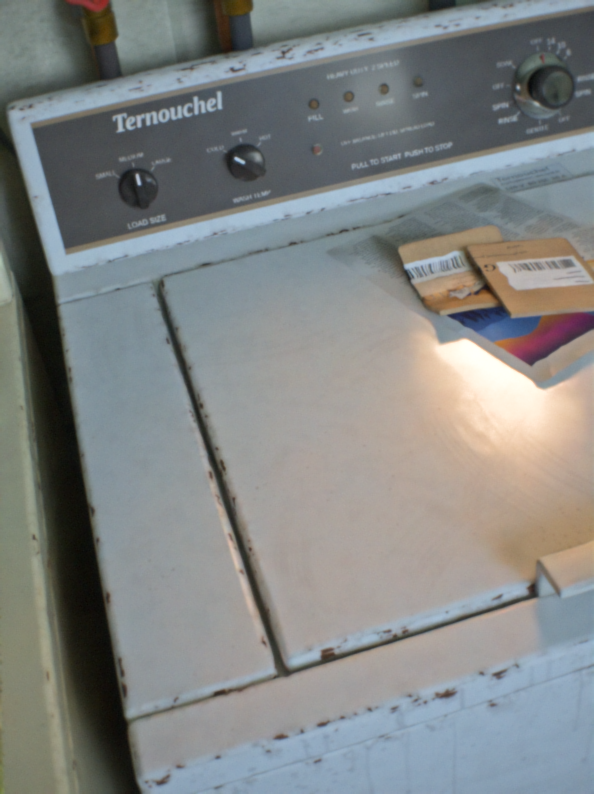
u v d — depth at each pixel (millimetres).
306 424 777
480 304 848
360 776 621
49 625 663
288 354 851
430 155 1048
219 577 671
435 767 640
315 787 615
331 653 615
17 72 1035
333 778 614
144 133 973
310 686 595
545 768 684
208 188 1007
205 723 582
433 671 593
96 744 720
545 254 912
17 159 1048
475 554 655
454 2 1060
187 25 1055
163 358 875
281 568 665
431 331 853
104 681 876
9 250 1152
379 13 1104
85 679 761
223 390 823
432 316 868
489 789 679
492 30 1014
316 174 1028
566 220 970
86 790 620
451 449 736
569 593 588
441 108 1032
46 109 944
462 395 783
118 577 681
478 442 739
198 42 1069
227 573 673
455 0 1062
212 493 736
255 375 834
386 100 1016
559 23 1027
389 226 998
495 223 980
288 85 988
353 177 1038
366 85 1006
